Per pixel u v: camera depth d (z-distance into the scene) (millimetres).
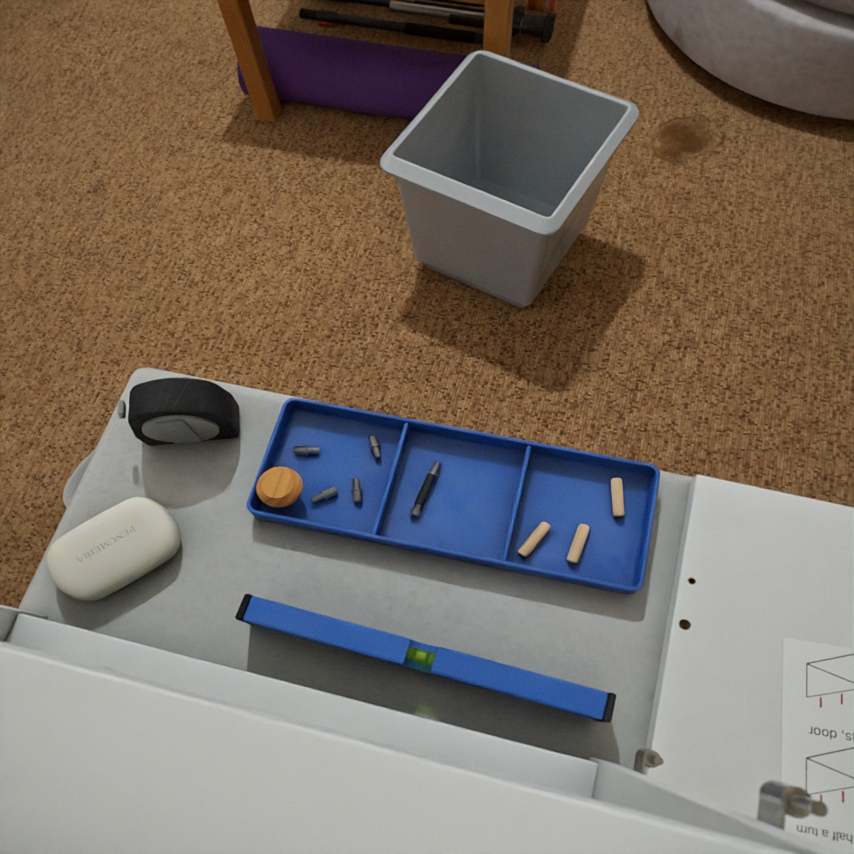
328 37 1601
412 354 1425
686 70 1692
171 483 566
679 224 1526
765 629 496
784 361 1396
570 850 169
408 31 1740
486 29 1309
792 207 1534
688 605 504
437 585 530
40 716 184
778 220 1522
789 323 1427
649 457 1329
